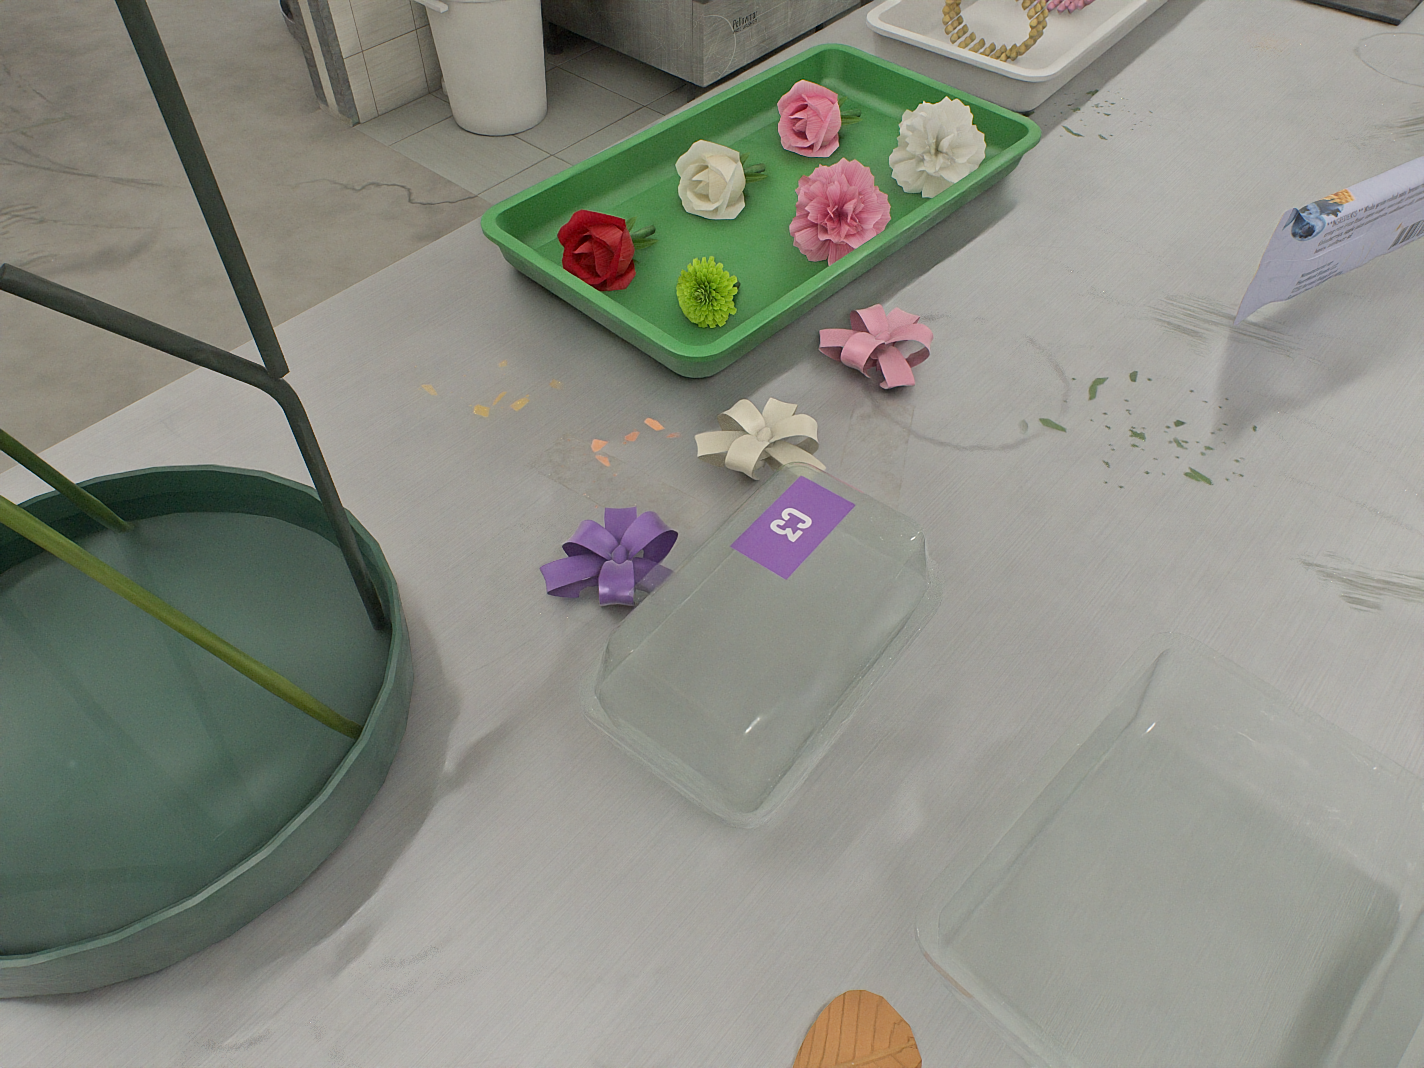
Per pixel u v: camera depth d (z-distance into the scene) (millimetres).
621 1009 289
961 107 537
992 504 415
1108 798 332
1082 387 462
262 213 2158
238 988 292
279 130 2381
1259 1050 284
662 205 551
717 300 471
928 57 630
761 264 517
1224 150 597
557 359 472
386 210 2171
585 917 306
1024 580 390
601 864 316
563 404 452
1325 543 403
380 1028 286
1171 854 320
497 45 2211
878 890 312
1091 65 666
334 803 301
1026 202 561
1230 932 305
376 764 319
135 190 2209
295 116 2424
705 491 419
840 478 424
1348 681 362
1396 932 305
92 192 2202
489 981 294
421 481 421
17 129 2367
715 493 418
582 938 302
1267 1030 287
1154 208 558
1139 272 519
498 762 339
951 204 535
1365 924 307
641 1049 283
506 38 2208
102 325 245
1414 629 377
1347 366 473
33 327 1905
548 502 414
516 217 516
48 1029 286
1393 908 310
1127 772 338
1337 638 374
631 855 318
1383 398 459
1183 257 528
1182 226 546
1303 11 718
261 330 262
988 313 497
